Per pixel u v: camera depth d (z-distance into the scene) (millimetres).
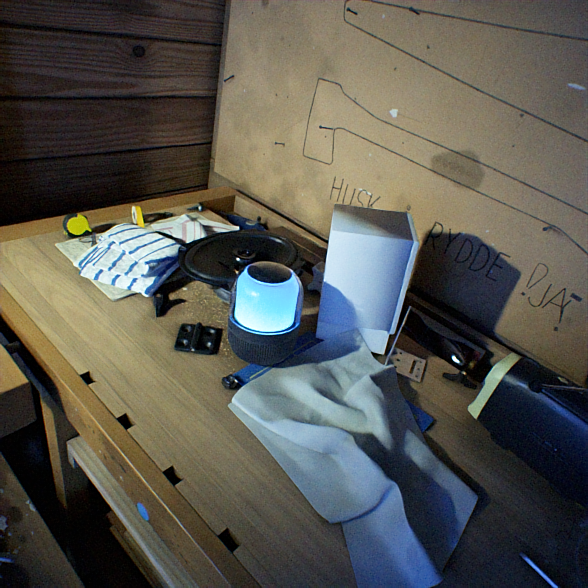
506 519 534
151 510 496
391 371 683
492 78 740
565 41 662
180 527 453
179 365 632
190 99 1144
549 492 580
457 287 895
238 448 540
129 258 765
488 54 733
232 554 440
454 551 488
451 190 843
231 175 1233
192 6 1022
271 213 1118
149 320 697
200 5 1035
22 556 745
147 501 495
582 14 640
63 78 900
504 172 773
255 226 1073
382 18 829
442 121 815
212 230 968
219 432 553
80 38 886
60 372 579
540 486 585
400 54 827
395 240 620
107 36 923
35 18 815
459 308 907
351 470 524
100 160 1045
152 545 661
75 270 764
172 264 776
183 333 679
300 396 619
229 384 609
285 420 555
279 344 619
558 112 695
